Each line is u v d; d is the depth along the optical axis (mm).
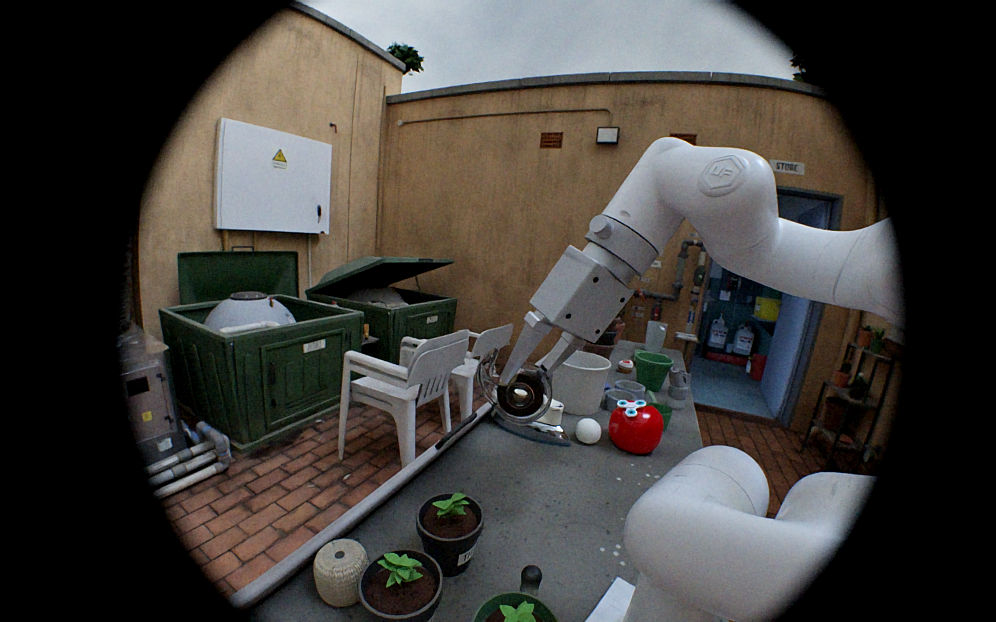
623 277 348
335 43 3052
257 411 1921
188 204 2267
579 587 499
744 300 5173
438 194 3830
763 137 2543
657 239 332
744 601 199
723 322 5225
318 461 1910
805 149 2427
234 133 2395
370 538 551
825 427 2214
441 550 470
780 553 188
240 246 2608
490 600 378
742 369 4626
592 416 1091
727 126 2638
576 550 573
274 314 2341
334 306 2683
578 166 3188
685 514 242
